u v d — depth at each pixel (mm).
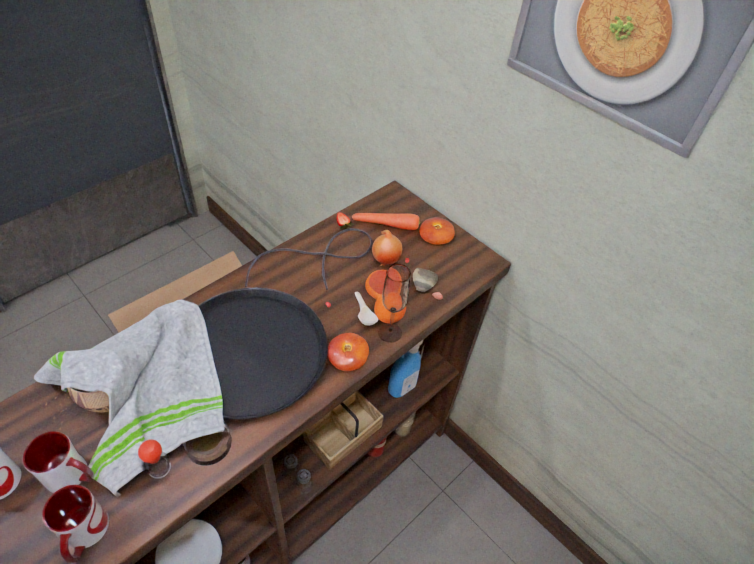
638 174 1148
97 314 2632
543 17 1125
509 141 1352
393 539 2062
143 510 1054
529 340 1667
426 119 1524
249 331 1330
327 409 1239
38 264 2628
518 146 1340
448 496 2179
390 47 1489
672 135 1053
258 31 1911
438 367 1968
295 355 1294
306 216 2328
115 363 1118
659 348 1327
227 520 1589
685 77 985
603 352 1469
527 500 2114
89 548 1005
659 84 1024
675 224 1142
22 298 2664
